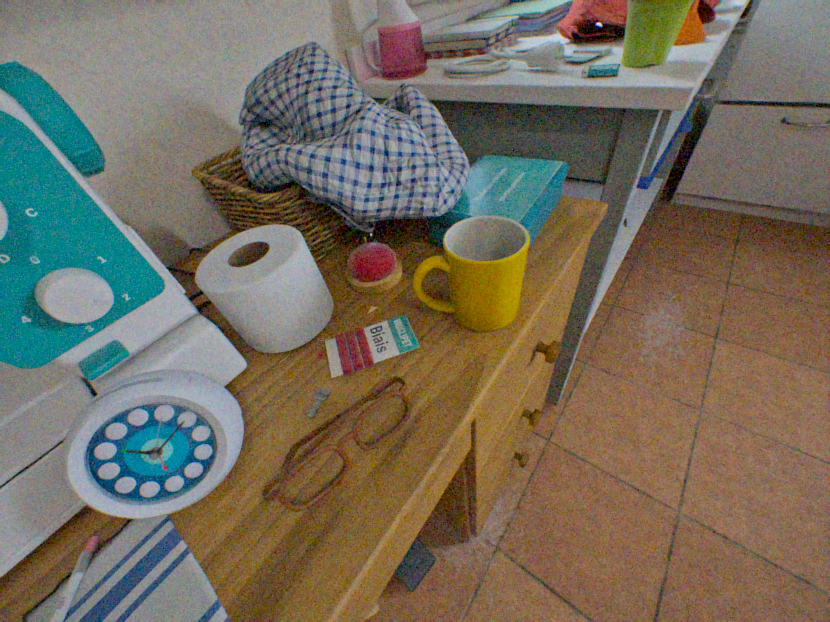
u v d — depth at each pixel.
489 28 0.703
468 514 0.660
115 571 0.245
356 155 0.362
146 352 0.292
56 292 0.217
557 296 0.477
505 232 0.338
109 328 0.262
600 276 0.682
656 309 1.282
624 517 0.841
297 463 0.257
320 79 0.379
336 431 0.300
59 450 0.246
